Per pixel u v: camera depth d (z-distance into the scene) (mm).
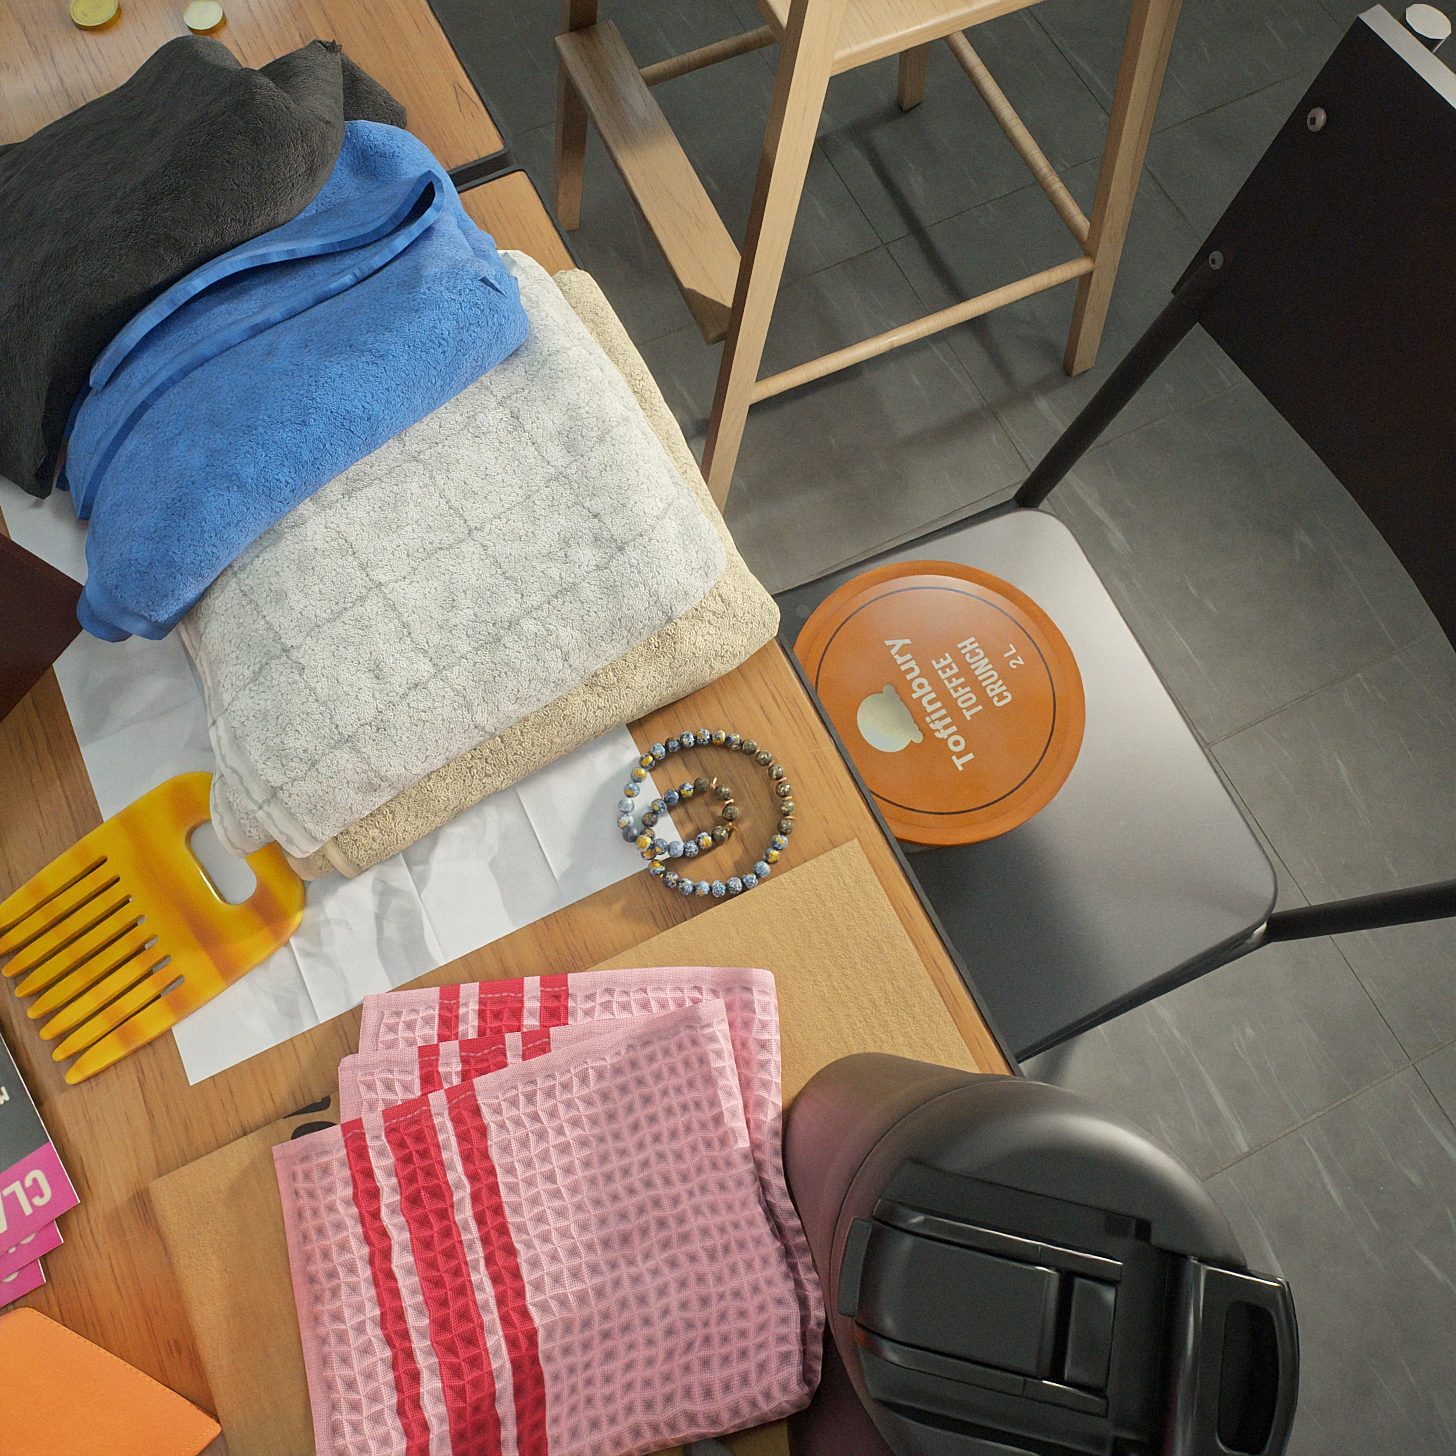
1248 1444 168
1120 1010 675
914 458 1273
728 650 394
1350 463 531
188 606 370
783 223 842
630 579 359
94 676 419
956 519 1250
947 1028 376
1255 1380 173
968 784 563
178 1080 376
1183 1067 1073
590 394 381
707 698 415
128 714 414
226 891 394
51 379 389
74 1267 359
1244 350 553
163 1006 377
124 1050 373
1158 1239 174
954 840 554
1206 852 683
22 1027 381
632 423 382
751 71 1444
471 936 389
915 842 555
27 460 410
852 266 1352
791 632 728
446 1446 326
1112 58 1448
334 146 406
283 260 397
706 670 395
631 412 401
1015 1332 170
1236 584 1224
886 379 1304
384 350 354
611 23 1073
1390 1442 978
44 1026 381
